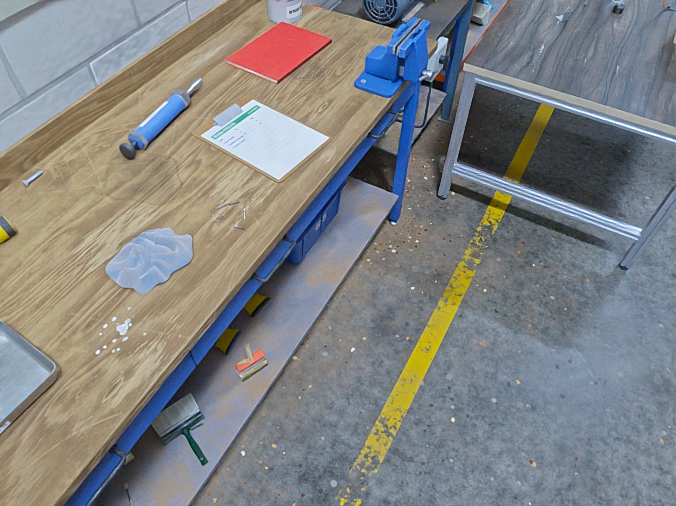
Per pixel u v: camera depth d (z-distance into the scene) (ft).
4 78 3.956
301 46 5.579
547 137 9.358
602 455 5.845
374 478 5.681
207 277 3.722
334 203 6.894
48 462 2.906
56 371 3.180
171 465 5.113
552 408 6.192
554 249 7.728
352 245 6.890
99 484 3.309
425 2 7.432
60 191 4.249
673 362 6.578
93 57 4.605
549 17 7.235
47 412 3.088
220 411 5.464
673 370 6.508
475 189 8.502
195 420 5.306
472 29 10.764
